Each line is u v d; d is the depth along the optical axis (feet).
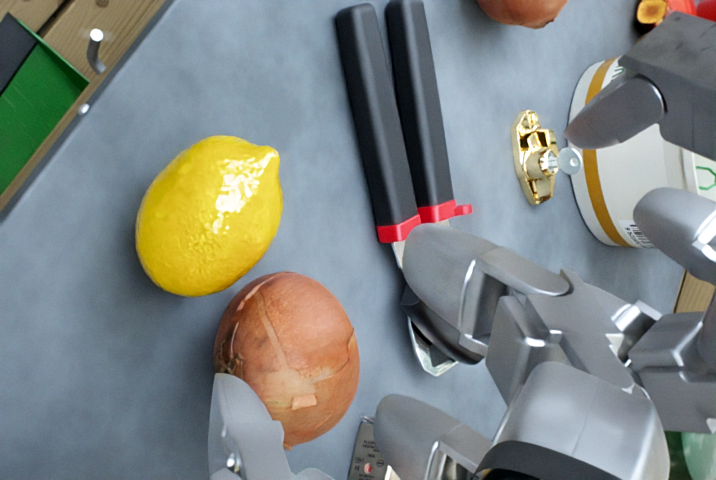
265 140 1.681
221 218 1.325
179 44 1.544
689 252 1.150
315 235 1.769
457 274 0.923
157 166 1.503
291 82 1.735
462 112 2.142
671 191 1.198
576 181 2.490
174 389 1.512
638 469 0.652
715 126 0.872
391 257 1.934
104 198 1.426
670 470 2.051
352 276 1.843
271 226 1.373
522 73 2.342
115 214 1.440
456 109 2.124
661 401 1.005
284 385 1.417
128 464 1.441
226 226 1.329
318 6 1.796
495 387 2.203
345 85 1.847
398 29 1.919
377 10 1.928
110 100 1.440
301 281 1.487
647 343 1.008
